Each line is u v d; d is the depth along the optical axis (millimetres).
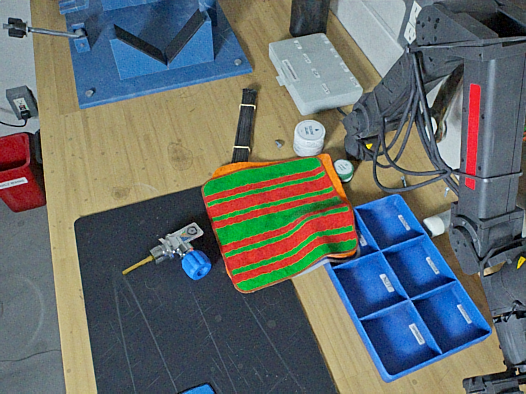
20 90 1629
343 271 727
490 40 451
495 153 511
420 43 546
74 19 1084
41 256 1758
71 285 705
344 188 828
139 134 891
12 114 1716
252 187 810
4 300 1650
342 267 713
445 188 826
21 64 1579
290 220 770
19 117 1690
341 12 1111
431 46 519
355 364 647
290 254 733
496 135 502
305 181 825
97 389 614
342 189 807
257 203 790
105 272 715
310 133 839
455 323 682
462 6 504
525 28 497
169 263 727
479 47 454
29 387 1479
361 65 1029
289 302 695
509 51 460
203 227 768
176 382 623
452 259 749
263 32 1091
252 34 1085
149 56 944
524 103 496
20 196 1797
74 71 975
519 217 552
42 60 1013
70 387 618
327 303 700
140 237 753
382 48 980
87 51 1015
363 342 661
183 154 864
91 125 901
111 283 704
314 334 671
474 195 545
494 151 509
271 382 626
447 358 655
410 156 876
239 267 718
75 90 958
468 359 655
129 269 684
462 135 539
